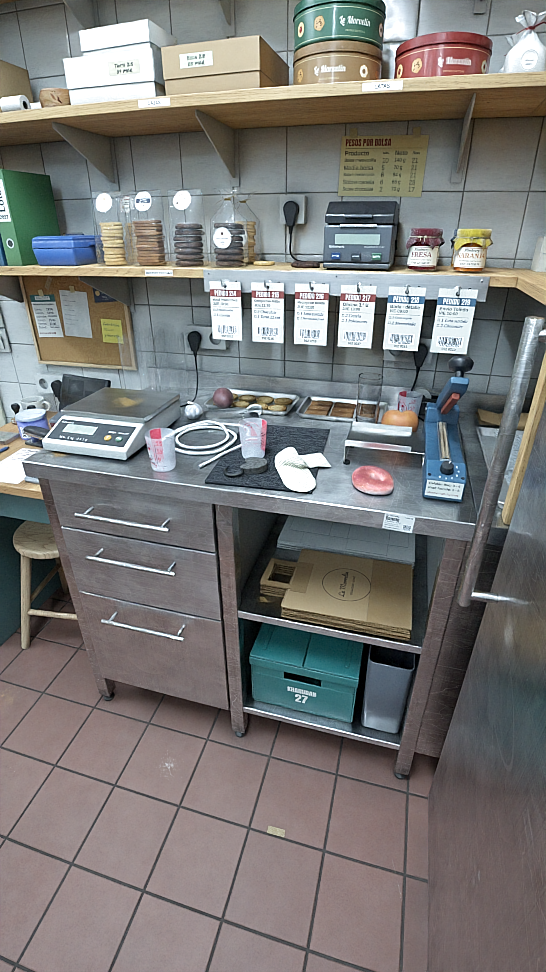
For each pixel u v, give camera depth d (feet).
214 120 3.522
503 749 2.028
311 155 3.851
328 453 3.641
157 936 3.298
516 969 1.518
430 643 3.419
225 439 3.817
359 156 3.761
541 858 1.476
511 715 1.991
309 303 3.498
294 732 4.714
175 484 3.236
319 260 4.218
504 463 2.109
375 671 3.845
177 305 4.778
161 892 3.534
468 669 2.938
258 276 3.552
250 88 3.075
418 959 3.180
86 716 4.861
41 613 5.450
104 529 3.727
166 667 4.371
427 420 3.704
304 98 2.971
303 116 3.456
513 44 2.976
